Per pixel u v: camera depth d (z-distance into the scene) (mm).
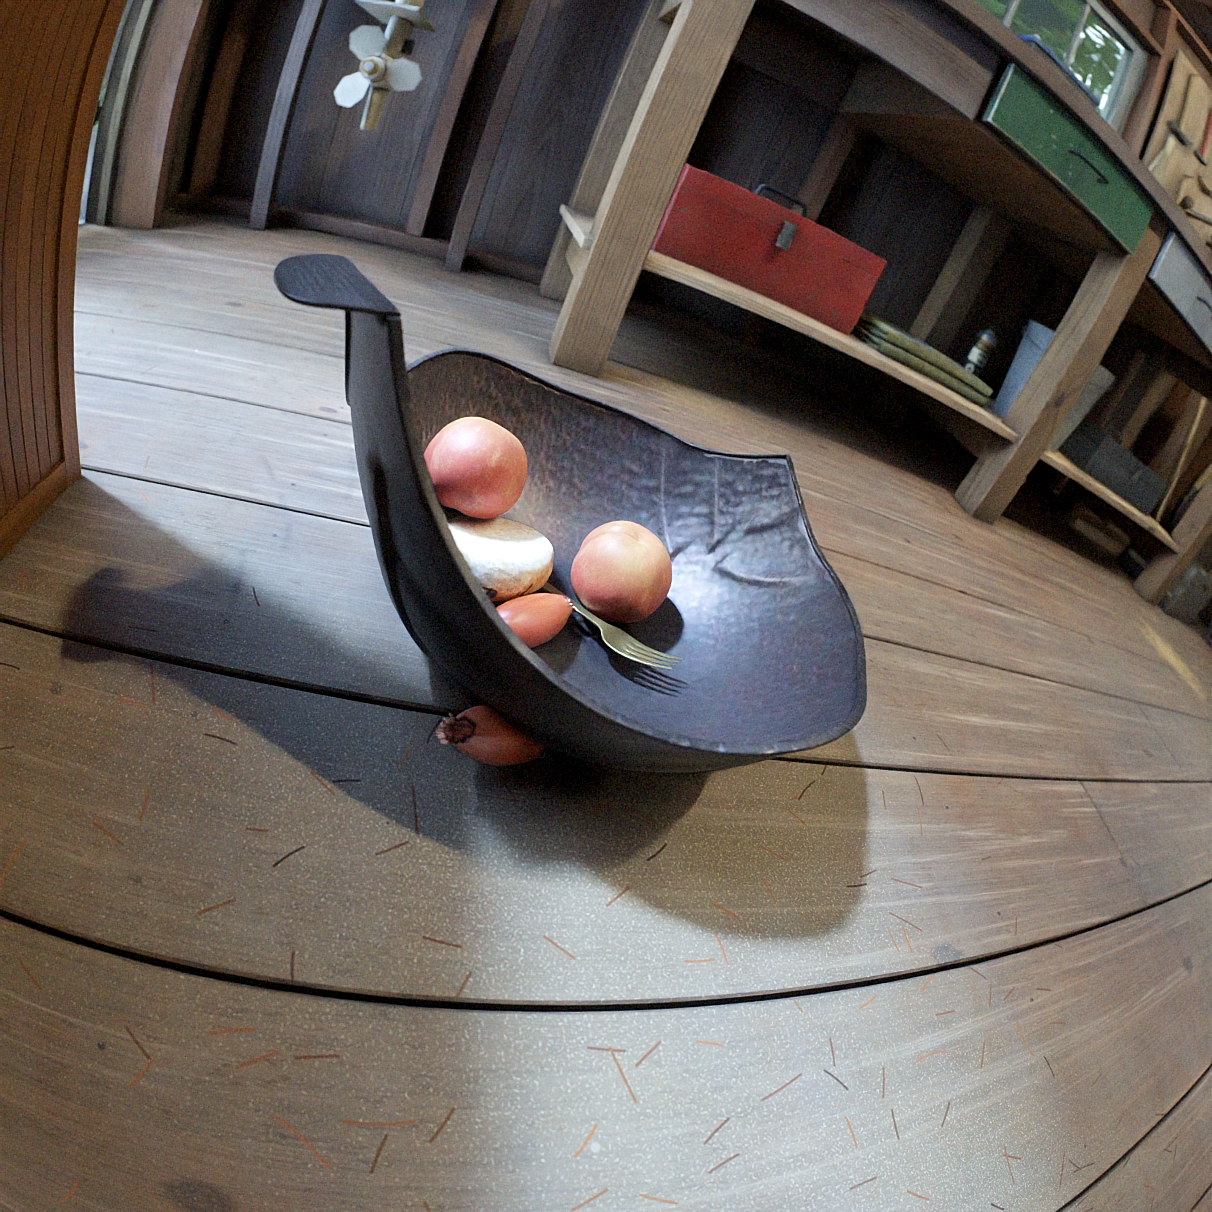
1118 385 1784
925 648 738
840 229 1522
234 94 1099
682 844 401
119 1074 183
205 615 399
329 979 263
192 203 1204
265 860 296
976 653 786
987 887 456
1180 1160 235
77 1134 149
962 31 663
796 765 497
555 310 1340
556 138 1323
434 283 1214
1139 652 1170
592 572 501
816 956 363
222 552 448
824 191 1375
